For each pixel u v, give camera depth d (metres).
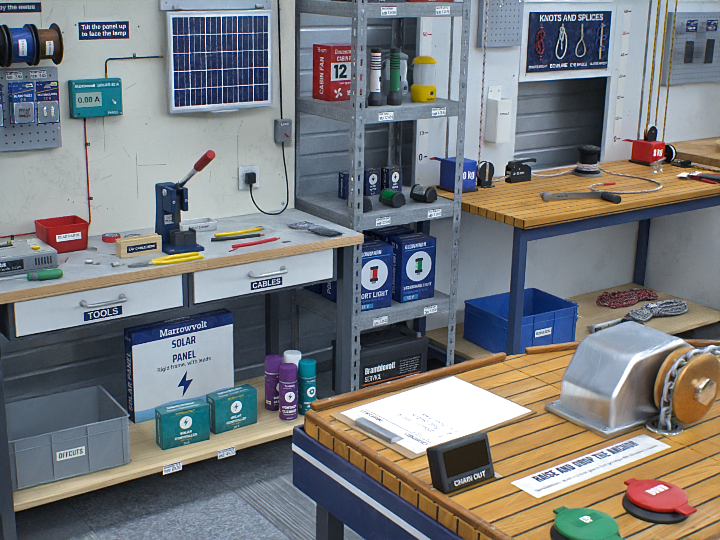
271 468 3.753
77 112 3.304
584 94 5.133
